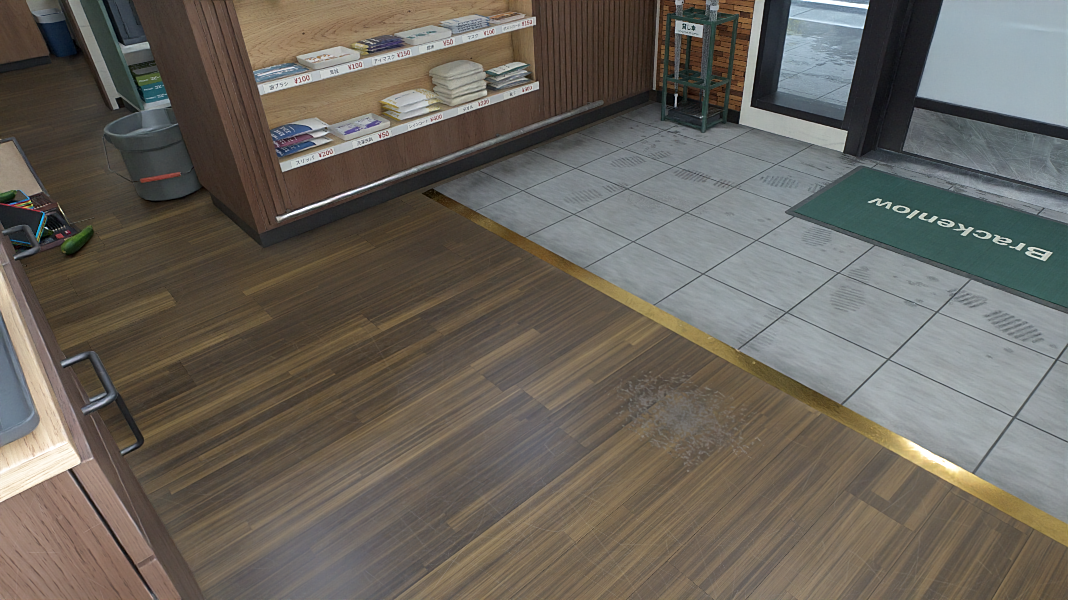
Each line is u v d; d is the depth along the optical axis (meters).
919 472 1.462
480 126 2.818
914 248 2.201
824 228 2.349
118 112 3.833
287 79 2.201
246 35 2.224
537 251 2.315
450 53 2.774
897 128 2.779
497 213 2.562
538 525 1.396
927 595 1.230
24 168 2.699
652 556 1.324
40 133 3.596
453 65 2.709
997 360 1.742
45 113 3.883
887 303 1.969
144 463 1.592
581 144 3.093
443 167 2.825
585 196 2.646
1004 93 2.458
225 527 1.430
